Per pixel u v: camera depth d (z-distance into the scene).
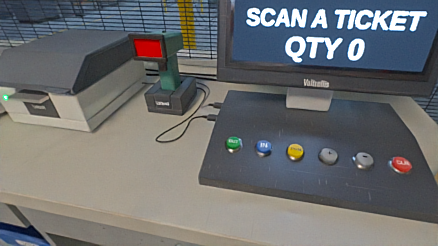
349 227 0.296
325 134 0.383
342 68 0.355
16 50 0.462
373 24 0.324
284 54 0.364
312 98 0.423
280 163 0.349
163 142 0.440
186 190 0.348
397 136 0.371
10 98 0.427
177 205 0.326
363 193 0.309
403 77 0.342
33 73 0.434
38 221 0.466
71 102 0.429
